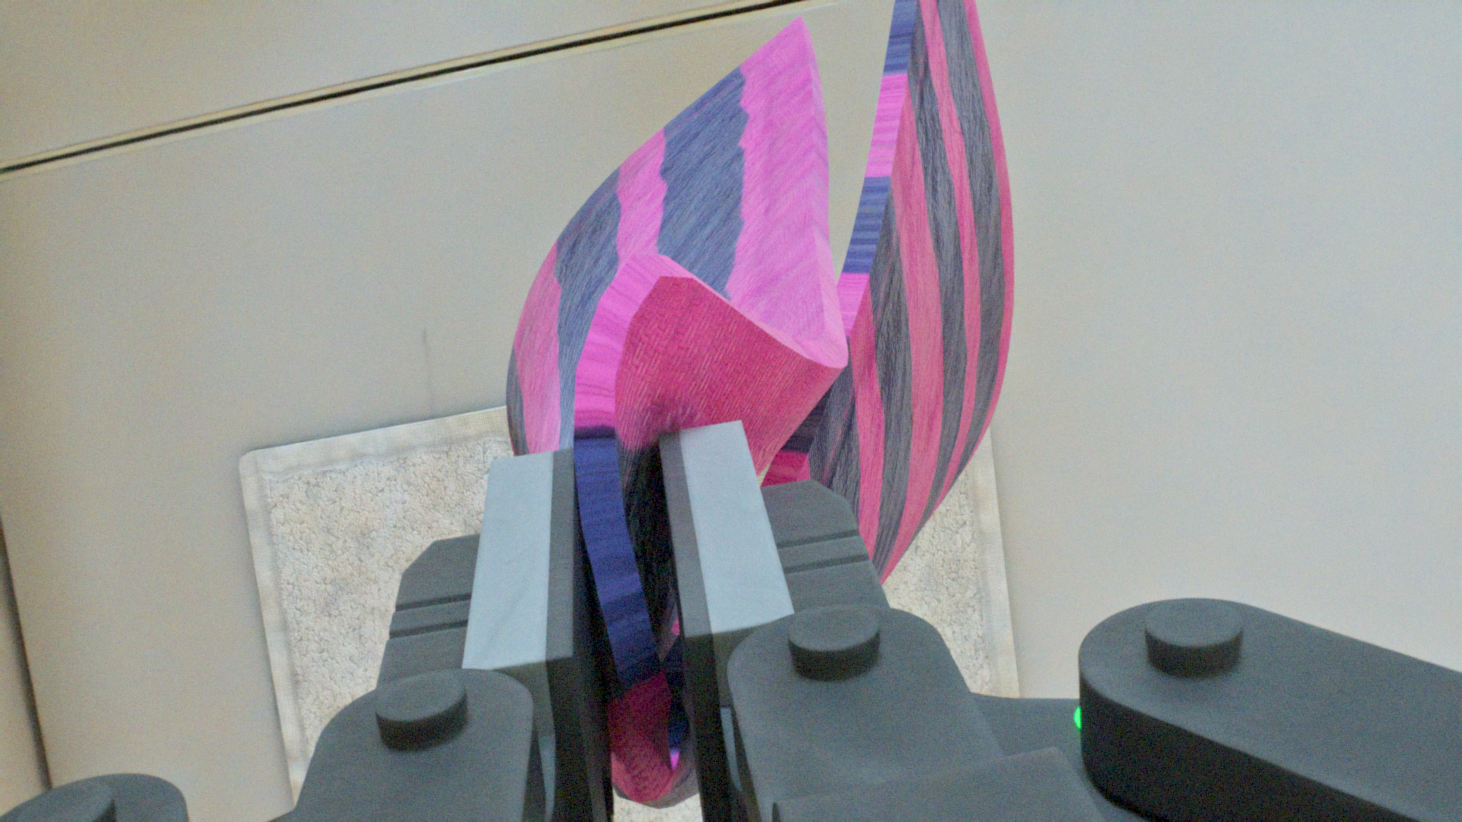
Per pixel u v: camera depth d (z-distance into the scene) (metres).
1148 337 0.549
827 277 0.174
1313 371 0.543
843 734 0.079
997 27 0.540
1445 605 0.549
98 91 0.581
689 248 0.229
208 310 0.587
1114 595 0.562
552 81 0.561
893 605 0.568
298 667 0.597
